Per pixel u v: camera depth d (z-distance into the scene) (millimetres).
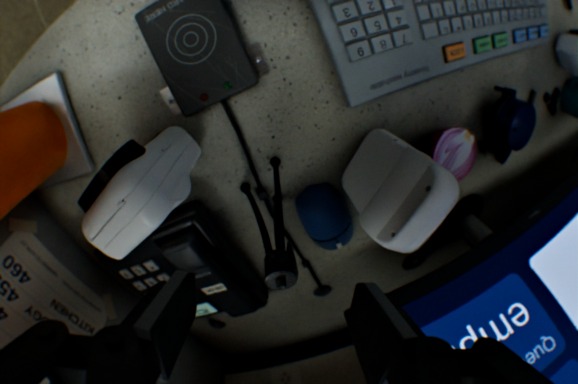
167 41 161
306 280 365
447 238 378
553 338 97
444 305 173
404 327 58
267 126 229
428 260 402
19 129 120
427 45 192
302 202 263
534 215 187
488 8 166
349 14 169
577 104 218
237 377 429
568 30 183
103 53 161
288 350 499
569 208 163
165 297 62
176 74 177
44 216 223
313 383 376
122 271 260
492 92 239
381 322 64
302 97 219
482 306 155
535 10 161
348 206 297
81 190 227
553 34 190
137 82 184
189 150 188
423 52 196
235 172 250
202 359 420
